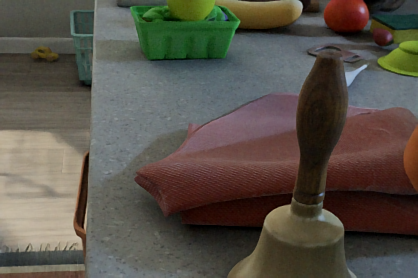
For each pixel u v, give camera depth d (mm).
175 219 498
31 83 3148
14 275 1862
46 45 3516
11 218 2123
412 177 210
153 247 465
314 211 392
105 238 472
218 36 805
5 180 2333
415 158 208
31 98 2988
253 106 676
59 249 1987
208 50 816
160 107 683
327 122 363
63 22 3485
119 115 661
